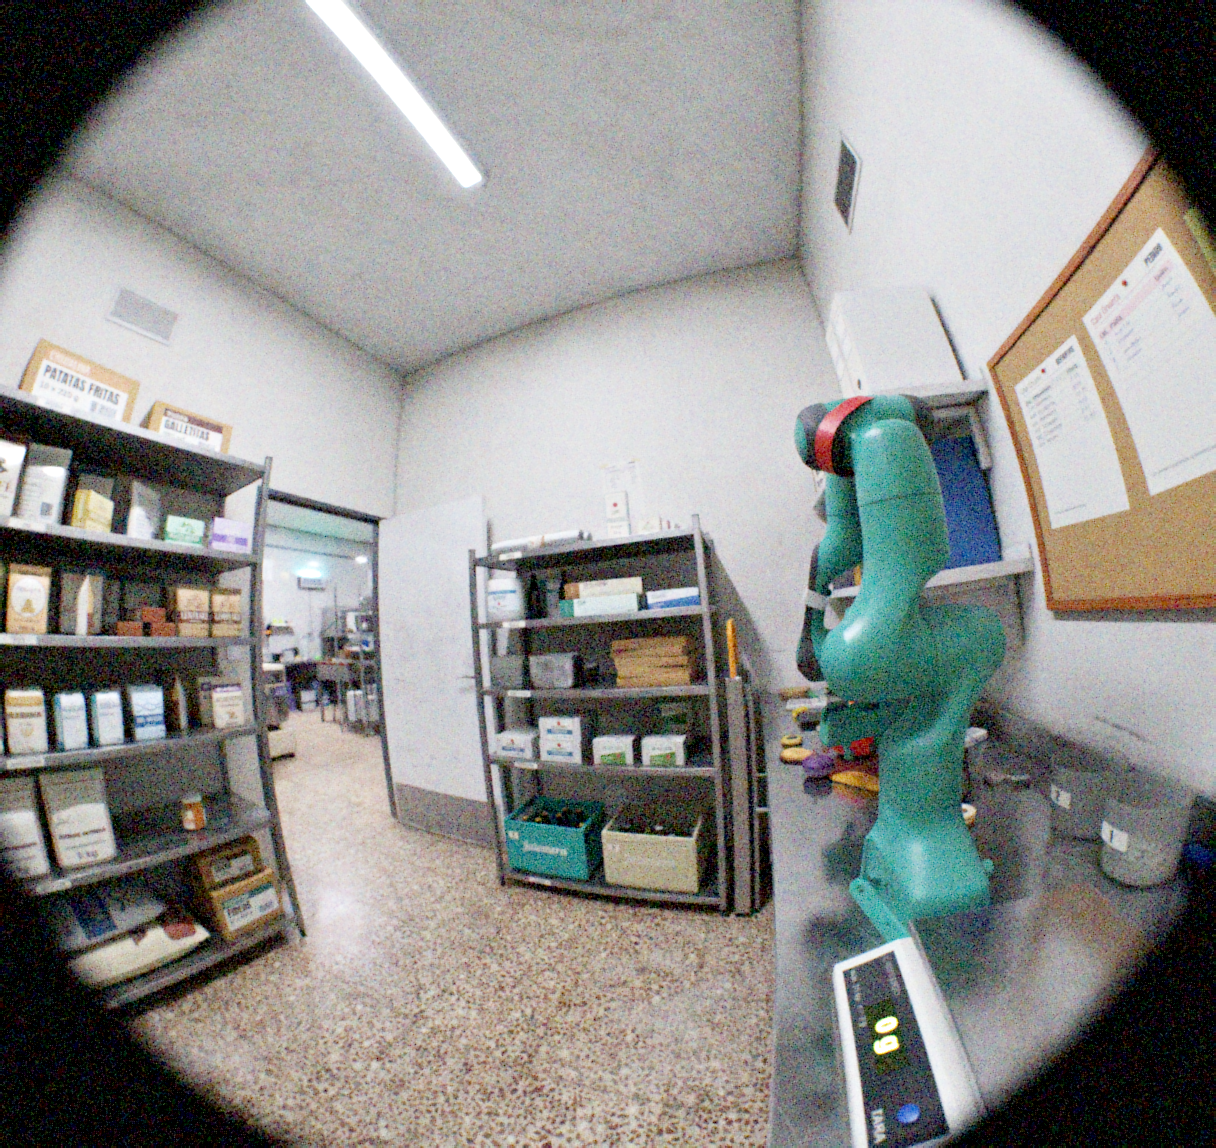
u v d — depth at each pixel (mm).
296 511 5707
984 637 390
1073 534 510
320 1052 596
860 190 1008
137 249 1031
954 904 288
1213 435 207
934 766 380
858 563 631
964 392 749
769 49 905
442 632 2258
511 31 839
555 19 814
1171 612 304
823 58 794
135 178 828
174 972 602
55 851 515
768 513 1922
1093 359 387
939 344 811
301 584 6583
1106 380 372
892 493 431
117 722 774
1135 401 325
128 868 632
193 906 926
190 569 1358
